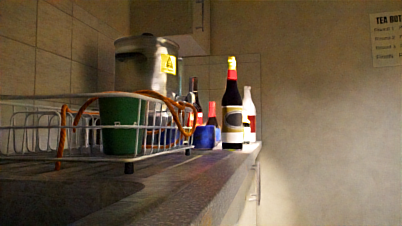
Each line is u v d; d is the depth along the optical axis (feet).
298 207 5.265
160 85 3.337
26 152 1.899
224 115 2.841
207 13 5.555
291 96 5.407
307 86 5.357
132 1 4.725
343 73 5.240
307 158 5.283
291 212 5.285
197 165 1.641
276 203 5.349
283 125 5.406
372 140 5.076
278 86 5.467
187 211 0.748
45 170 1.544
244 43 5.652
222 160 1.896
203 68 5.772
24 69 2.639
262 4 5.624
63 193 1.206
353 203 5.079
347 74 5.225
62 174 1.440
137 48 3.293
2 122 2.414
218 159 1.915
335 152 5.190
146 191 0.955
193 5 4.539
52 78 2.977
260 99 5.503
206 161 1.845
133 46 3.300
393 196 4.956
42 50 2.855
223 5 5.787
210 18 5.827
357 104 5.161
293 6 5.498
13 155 1.696
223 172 1.424
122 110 1.586
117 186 1.160
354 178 5.100
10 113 2.489
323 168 5.216
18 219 1.235
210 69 5.741
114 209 0.741
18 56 2.578
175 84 3.543
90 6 3.667
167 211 0.749
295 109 5.378
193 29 4.516
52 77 2.977
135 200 0.834
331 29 5.329
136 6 4.705
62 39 3.129
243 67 5.605
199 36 4.894
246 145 3.800
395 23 5.103
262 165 5.442
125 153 1.602
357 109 5.156
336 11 5.329
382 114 5.067
